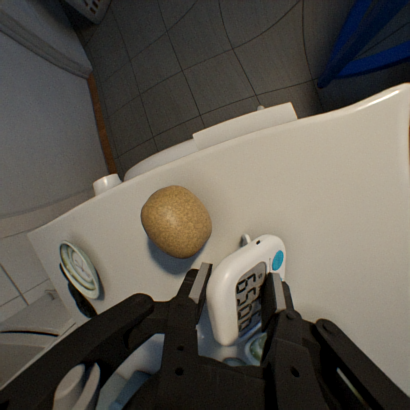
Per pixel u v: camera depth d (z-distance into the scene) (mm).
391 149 97
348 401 66
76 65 1038
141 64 989
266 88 814
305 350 56
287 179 129
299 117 801
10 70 822
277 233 142
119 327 64
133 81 1042
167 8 845
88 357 53
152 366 296
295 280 146
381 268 117
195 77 916
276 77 775
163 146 1097
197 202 135
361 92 670
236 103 893
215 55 838
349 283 128
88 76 1151
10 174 703
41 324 448
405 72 634
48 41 919
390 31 627
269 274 118
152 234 122
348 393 68
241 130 209
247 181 140
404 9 616
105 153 1268
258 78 810
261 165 134
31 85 860
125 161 1220
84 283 258
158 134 1089
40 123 844
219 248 163
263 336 162
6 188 683
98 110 1199
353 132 102
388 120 95
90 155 1158
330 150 112
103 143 1253
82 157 1092
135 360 316
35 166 788
